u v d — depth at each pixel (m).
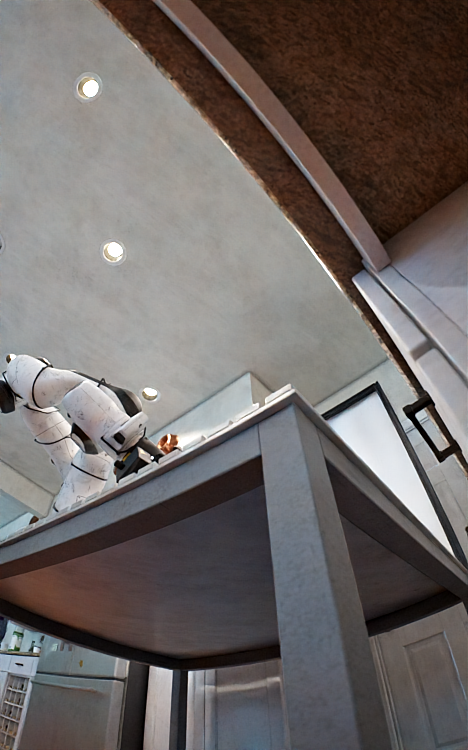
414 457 1.274
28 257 2.231
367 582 0.681
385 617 0.851
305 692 0.151
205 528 0.511
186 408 2.904
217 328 2.554
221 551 0.554
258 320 2.536
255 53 0.282
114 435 0.623
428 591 0.784
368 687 0.150
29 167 1.947
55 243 2.198
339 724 0.124
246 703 0.927
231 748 0.782
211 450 0.412
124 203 2.107
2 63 1.611
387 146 0.326
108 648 0.925
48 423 0.945
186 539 0.529
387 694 1.043
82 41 1.616
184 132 1.925
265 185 0.345
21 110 1.771
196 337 2.583
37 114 1.796
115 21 0.261
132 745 0.893
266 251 2.298
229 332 2.573
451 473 1.746
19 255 2.219
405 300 0.286
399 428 1.424
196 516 0.493
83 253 2.244
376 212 0.360
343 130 0.319
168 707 1.045
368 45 0.278
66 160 1.951
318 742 0.120
